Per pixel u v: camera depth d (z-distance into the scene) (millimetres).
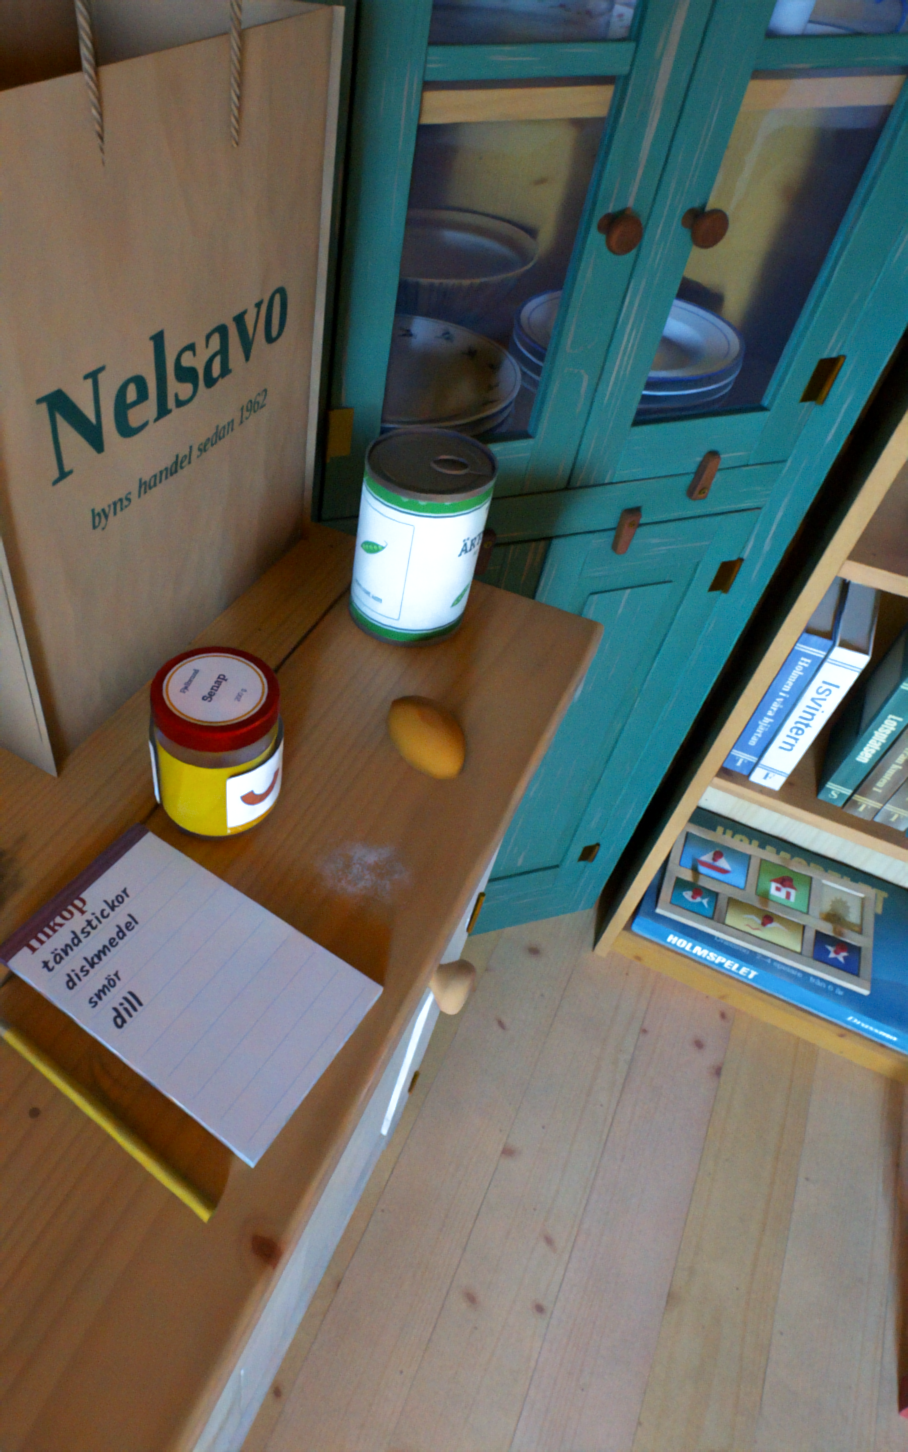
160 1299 317
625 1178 1179
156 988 393
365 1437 985
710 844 1396
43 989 391
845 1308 1082
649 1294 1087
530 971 1385
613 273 669
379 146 566
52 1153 350
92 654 467
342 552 632
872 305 751
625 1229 1137
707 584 952
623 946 1394
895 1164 1199
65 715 473
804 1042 1315
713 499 865
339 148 561
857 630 947
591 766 1157
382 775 489
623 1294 1087
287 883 439
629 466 807
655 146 610
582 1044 1305
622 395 750
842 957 1264
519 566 862
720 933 1286
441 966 529
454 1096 1248
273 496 572
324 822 466
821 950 1271
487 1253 1114
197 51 357
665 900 1321
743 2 560
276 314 484
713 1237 1133
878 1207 1162
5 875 438
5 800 471
